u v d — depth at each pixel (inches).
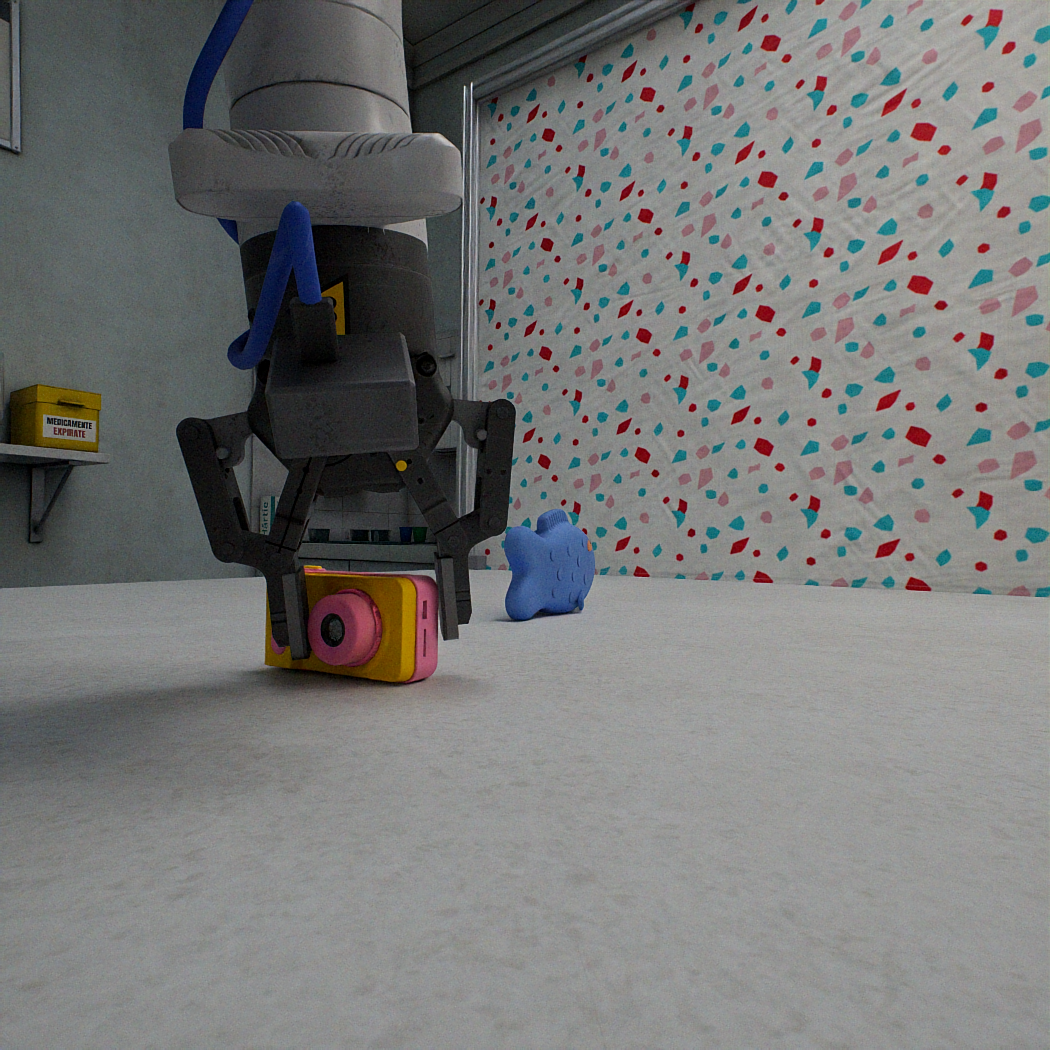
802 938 4.55
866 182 39.61
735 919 4.75
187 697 10.91
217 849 5.70
